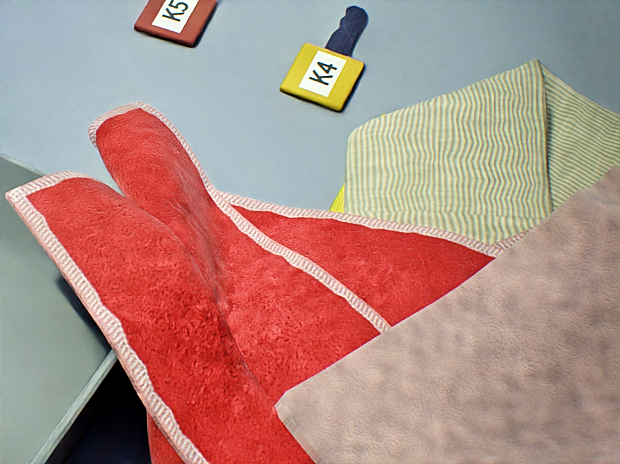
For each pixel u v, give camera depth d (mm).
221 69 521
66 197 427
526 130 490
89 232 418
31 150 495
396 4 545
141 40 530
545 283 447
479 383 423
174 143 478
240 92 514
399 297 442
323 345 425
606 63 528
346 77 516
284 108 510
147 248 413
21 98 510
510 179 481
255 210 477
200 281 408
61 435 381
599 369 432
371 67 523
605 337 437
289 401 403
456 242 458
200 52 526
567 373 430
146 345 399
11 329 445
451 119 489
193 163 480
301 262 449
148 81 517
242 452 397
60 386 433
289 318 433
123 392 435
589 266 450
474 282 446
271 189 486
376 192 479
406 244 458
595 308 441
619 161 493
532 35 536
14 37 530
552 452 407
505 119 491
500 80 499
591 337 437
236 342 430
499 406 420
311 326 429
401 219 473
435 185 478
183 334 402
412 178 479
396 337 425
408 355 422
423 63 525
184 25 531
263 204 479
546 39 535
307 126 504
